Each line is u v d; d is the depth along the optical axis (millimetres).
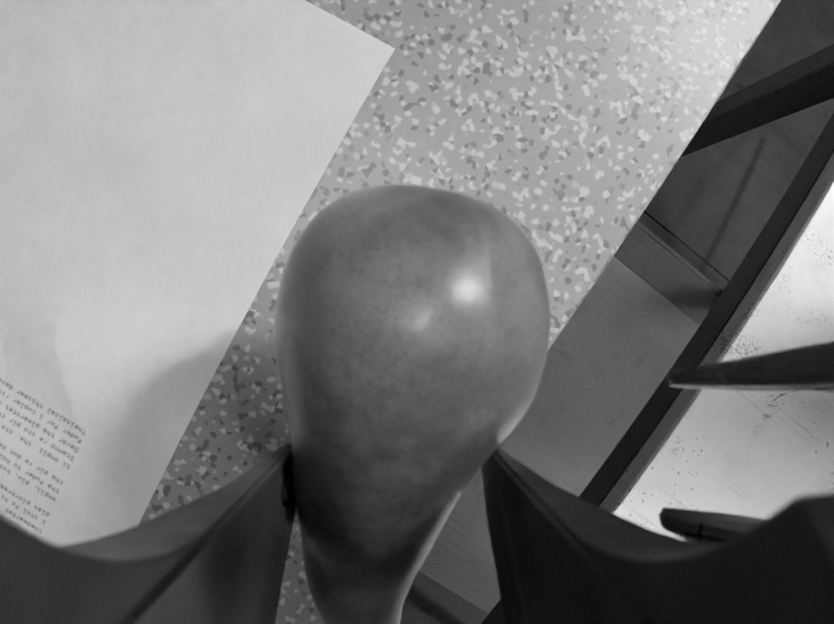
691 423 299
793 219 313
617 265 887
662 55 209
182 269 200
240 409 205
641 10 208
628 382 898
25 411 199
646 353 898
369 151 203
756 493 305
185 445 204
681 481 301
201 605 76
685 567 52
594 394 895
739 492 304
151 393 202
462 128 205
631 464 311
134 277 199
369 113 203
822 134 339
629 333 894
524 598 107
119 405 201
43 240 196
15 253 196
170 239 200
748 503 305
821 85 405
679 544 73
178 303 201
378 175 204
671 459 300
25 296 197
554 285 210
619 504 299
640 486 299
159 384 202
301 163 202
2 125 193
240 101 199
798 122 1158
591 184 210
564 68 207
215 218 200
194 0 196
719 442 301
